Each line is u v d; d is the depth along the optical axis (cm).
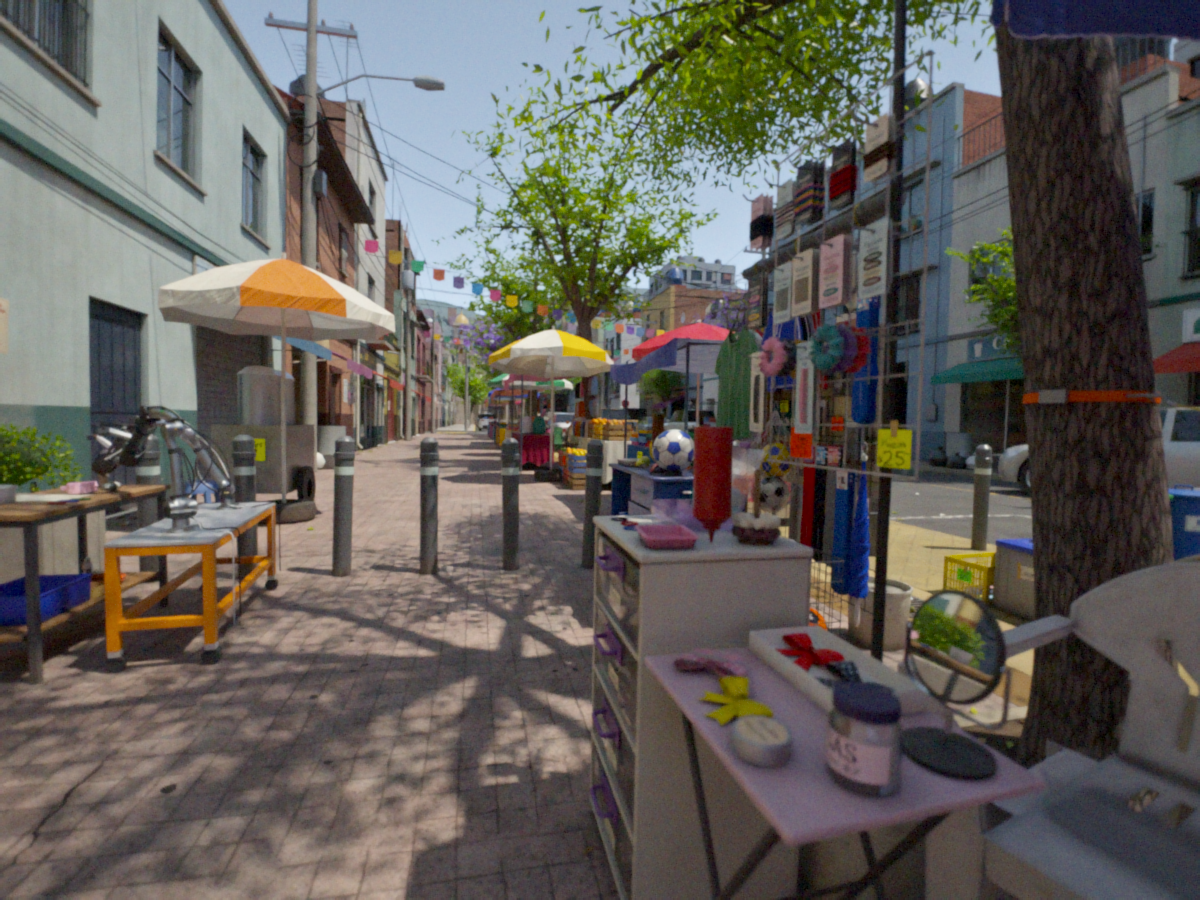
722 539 118.8
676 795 108.1
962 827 86.4
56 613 226.4
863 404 242.8
